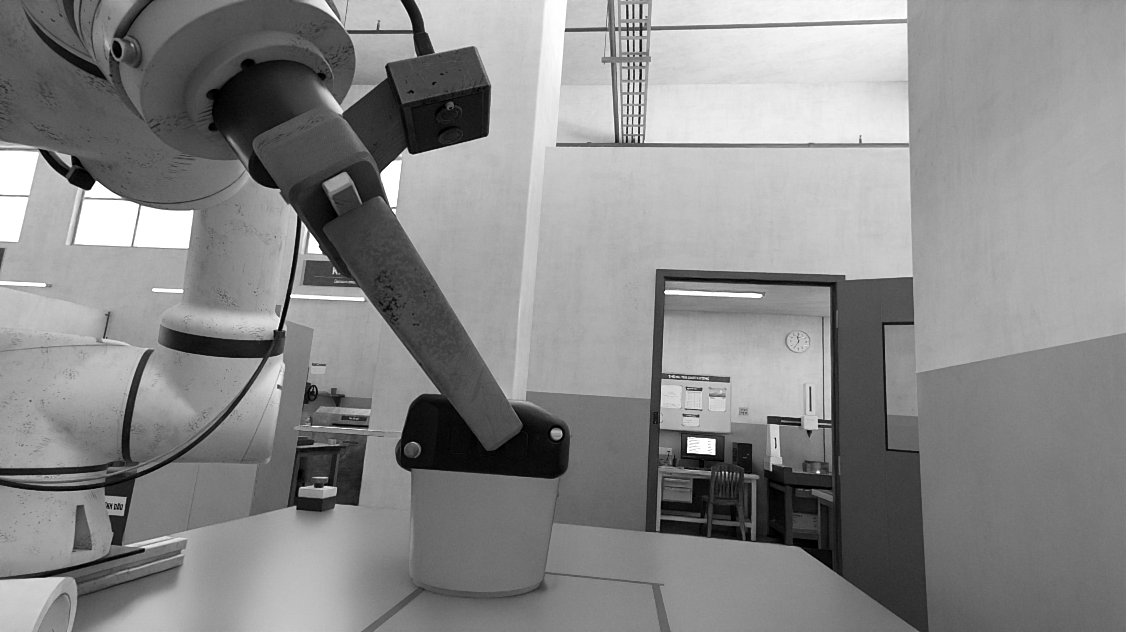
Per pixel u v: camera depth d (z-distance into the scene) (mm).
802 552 1379
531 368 3537
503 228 3314
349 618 734
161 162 356
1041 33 1057
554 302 3595
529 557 886
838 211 3493
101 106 318
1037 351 1017
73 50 290
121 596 772
